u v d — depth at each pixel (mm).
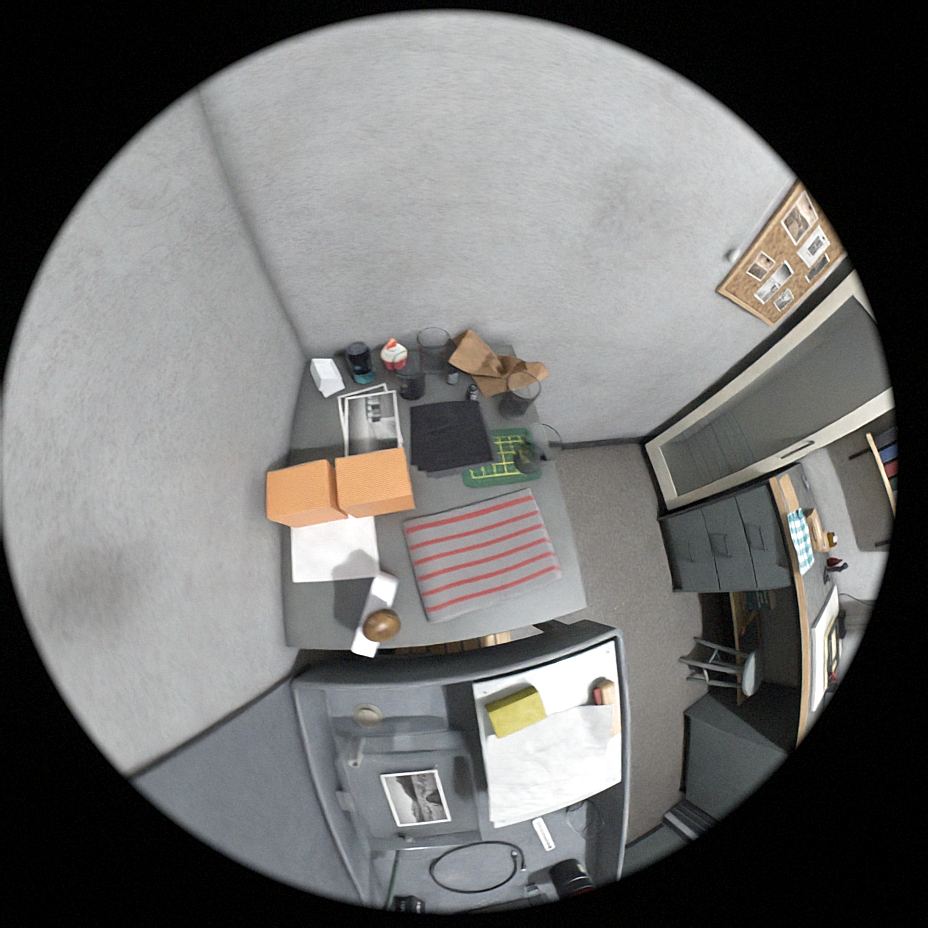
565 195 318
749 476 789
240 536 324
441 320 616
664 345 727
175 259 163
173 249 154
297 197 272
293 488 383
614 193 294
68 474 76
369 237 383
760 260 303
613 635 388
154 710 87
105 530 108
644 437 1597
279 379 492
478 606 420
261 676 270
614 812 208
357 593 421
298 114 143
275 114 129
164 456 194
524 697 327
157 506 177
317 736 306
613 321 638
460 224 383
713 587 915
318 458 521
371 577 435
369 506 410
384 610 315
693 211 275
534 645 433
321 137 189
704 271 415
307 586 416
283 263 383
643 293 528
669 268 437
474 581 438
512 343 720
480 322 635
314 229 339
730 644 992
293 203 280
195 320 227
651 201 288
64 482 72
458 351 612
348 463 408
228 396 319
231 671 216
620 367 854
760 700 512
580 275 498
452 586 432
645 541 1373
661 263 428
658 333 672
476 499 508
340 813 222
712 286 453
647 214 319
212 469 279
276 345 470
